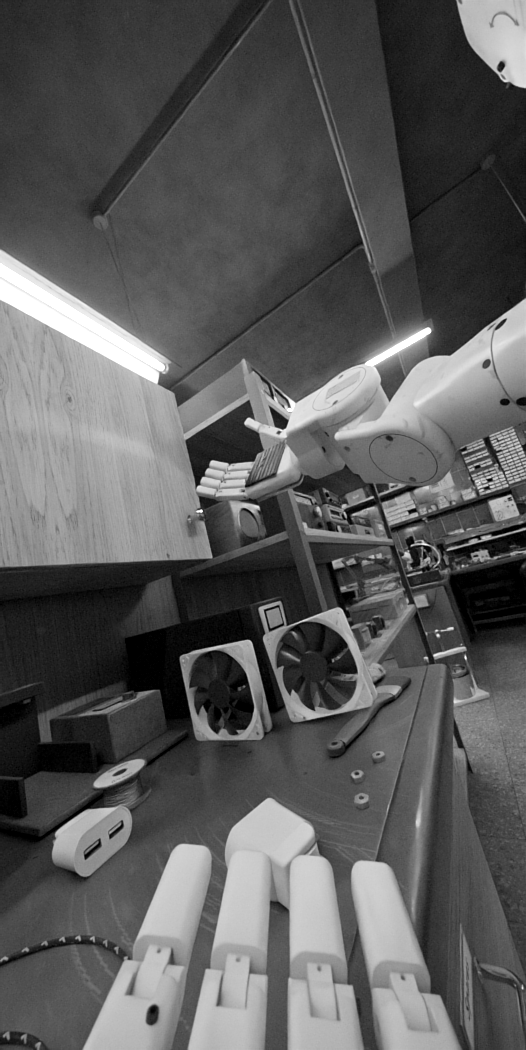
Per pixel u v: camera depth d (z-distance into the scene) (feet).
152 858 0.819
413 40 4.385
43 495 1.470
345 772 0.963
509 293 9.464
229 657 1.483
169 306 7.139
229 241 6.191
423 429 0.875
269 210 5.868
